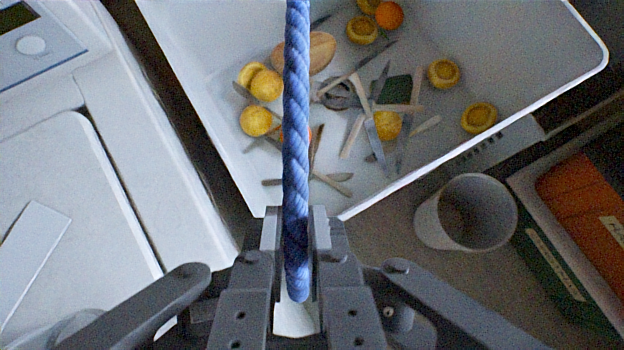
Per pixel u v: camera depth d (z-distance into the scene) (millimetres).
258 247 137
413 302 106
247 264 119
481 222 1248
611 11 1023
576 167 891
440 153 868
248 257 120
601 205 877
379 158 853
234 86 863
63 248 452
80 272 446
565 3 600
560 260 1118
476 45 805
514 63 741
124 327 95
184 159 550
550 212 1079
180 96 1189
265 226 143
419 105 839
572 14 597
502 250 1354
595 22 1074
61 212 462
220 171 997
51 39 458
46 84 515
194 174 563
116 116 503
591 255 1016
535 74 710
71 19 454
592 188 872
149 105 517
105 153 523
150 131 498
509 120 556
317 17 944
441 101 897
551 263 1174
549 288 1276
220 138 594
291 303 907
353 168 861
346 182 853
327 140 877
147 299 104
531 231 1179
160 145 494
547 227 1065
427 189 1407
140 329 95
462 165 1302
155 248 464
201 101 634
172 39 739
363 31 901
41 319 434
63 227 454
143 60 725
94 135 493
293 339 93
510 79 769
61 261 449
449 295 105
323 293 105
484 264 1343
